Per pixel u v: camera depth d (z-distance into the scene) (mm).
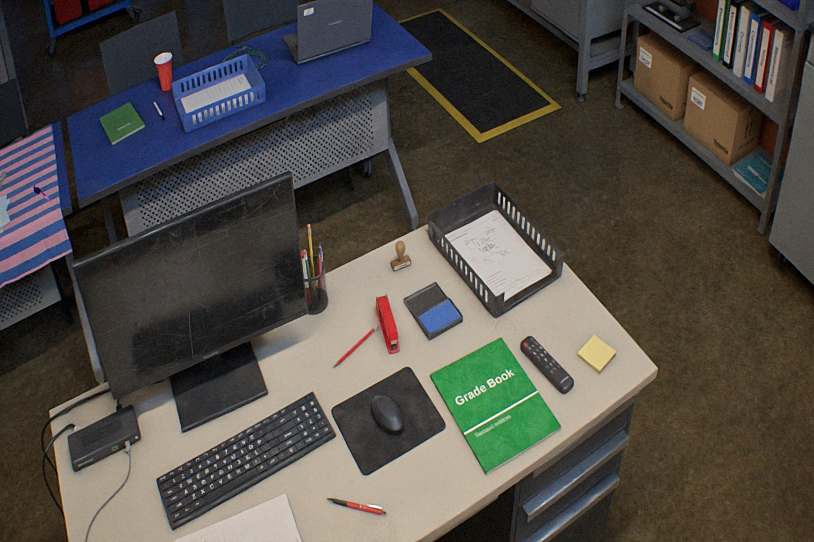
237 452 1604
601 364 1734
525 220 2064
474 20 4907
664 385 2675
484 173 3668
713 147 3495
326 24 2787
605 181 3586
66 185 2391
